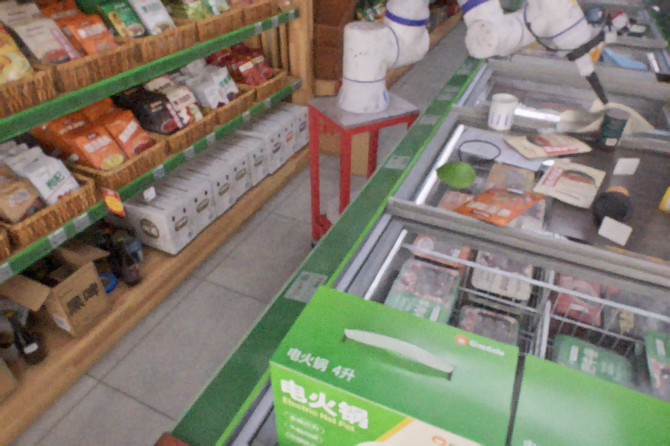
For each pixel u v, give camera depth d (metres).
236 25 2.042
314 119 1.813
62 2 1.535
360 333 0.508
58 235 1.479
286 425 0.558
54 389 1.559
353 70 1.607
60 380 1.573
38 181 1.467
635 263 0.909
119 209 1.606
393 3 1.589
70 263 1.694
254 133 2.469
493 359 0.497
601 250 0.931
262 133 2.470
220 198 2.213
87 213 1.563
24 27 1.388
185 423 0.646
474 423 0.435
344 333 0.525
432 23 5.264
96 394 1.598
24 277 1.536
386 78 4.011
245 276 2.100
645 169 1.247
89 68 1.530
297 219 2.470
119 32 1.637
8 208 1.381
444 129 1.443
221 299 1.980
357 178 2.830
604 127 1.325
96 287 1.663
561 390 0.470
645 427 0.437
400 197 1.117
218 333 1.827
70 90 1.405
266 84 2.377
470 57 2.102
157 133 1.884
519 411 0.450
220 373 0.716
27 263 1.405
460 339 0.520
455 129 1.552
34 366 1.539
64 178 1.532
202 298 1.984
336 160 3.018
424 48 1.707
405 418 0.448
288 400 0.523
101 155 1.656
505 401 0.455
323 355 0.499
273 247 2.274
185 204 1.981
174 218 1.980
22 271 1.631
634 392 0.469
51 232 1.461
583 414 0.448
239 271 2.128
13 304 1.614
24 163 1.499
